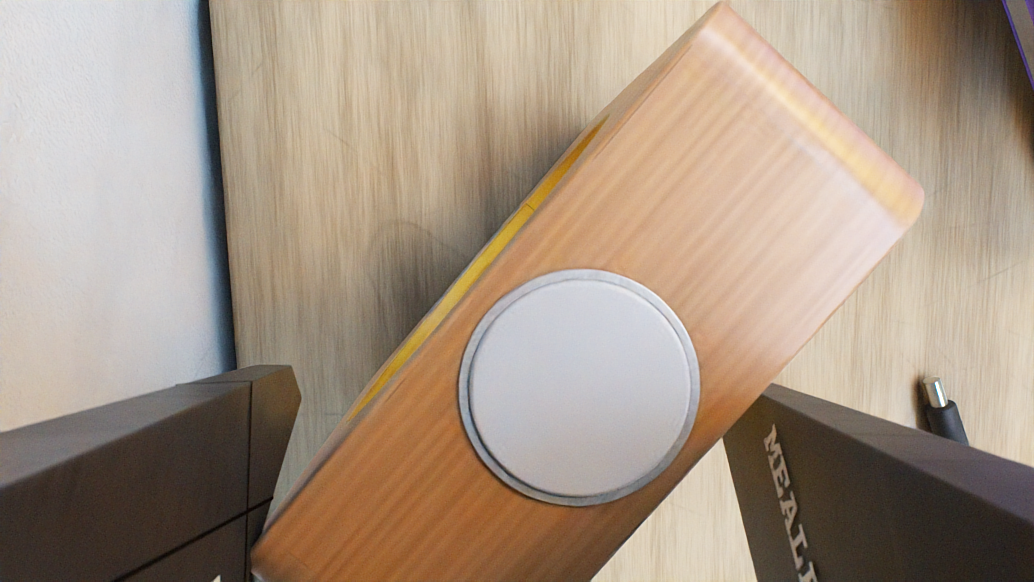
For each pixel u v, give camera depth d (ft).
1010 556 0.177
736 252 0.331
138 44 0.657
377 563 0.345
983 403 0.810
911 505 0.220
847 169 0.328
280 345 0.783
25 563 0.182
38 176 0.505
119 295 0.610
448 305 0.663
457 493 0.341
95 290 0.573
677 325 0.332
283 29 0.744
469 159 0.764
